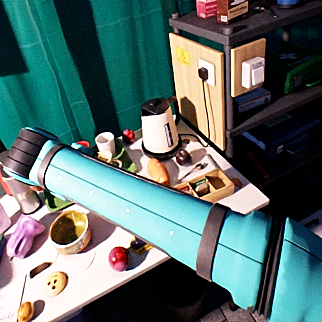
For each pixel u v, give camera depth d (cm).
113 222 31.9
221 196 88.1
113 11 120.4
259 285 22.3
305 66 111.1
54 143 41.6
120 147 119.7
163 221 28.2
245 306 23.6
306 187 156.4
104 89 135.4
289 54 123.1
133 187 31.7
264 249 23.2
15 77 116.2
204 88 98.2
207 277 25.2
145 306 130.4
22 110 122.1
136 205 30.3
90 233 83.1
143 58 136.5
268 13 91.9
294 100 108.8
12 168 41.4
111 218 31.9
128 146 121.7
